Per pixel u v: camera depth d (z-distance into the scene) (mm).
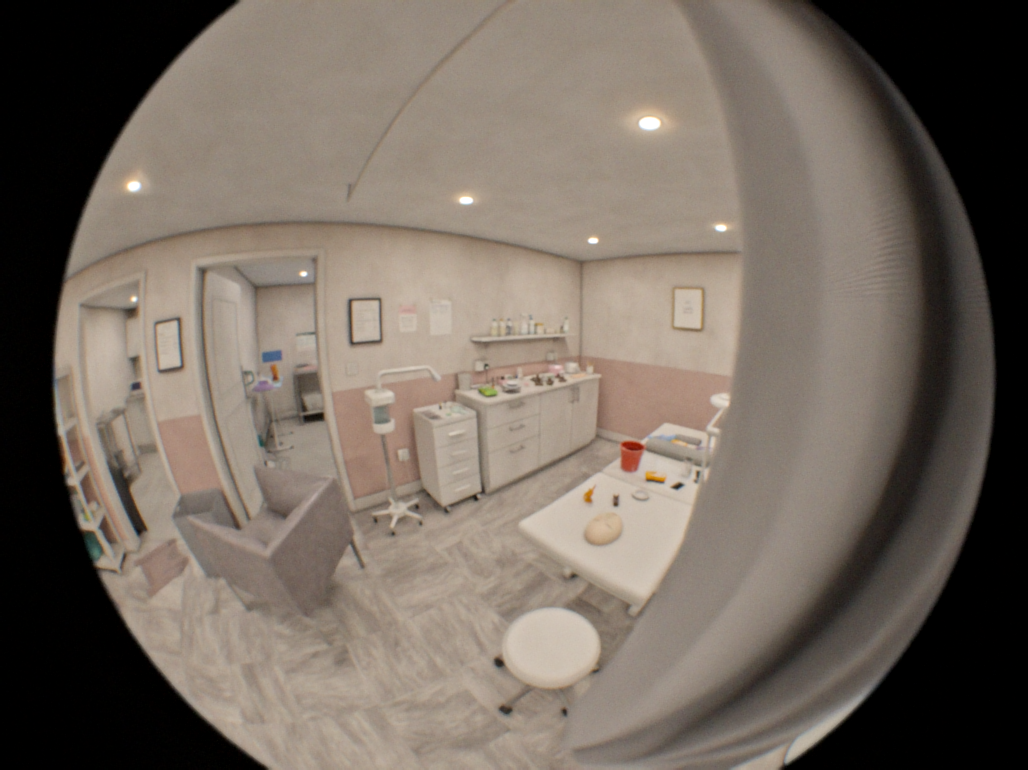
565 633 753
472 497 2395
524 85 599
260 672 398
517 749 431
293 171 831
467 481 2242
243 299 2434
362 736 338
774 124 82
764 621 50
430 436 2025
